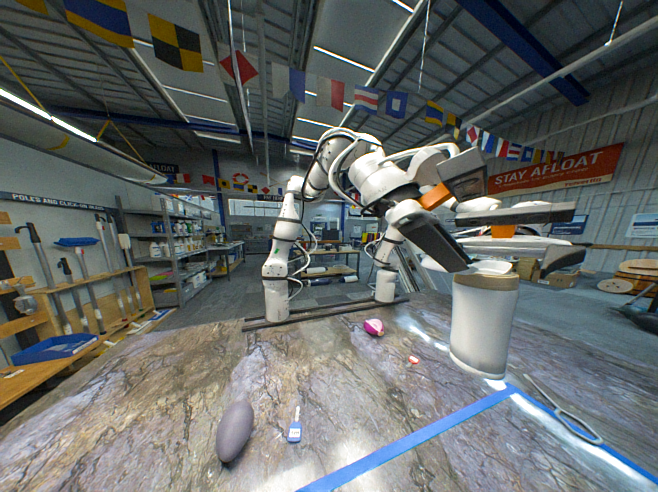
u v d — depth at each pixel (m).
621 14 2.508
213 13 2.722
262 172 7.912
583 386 0.365
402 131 5.528
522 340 0.521
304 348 0.480
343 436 0.274
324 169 0.322
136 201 1.803
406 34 2.901
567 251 0.195
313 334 0.546
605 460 0.246
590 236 3.789
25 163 0.990
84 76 3.659
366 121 5.003
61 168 1.162
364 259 5.442
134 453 0.252
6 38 2.818
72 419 0.297
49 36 2.900
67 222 1.179
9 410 0.817
